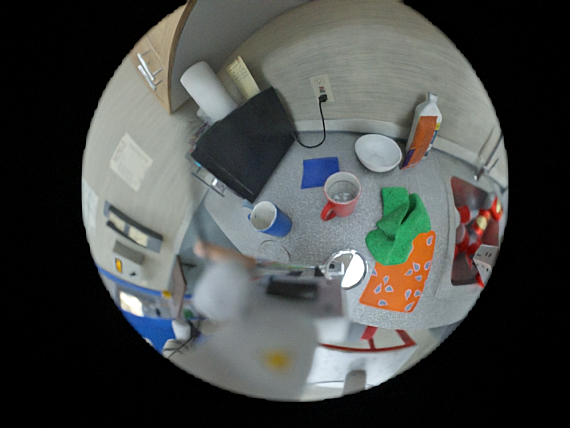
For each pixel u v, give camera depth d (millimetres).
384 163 296
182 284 299
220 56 196
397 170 272
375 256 181
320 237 275
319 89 321
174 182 453
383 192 239
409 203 189
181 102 315
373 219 242
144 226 264
